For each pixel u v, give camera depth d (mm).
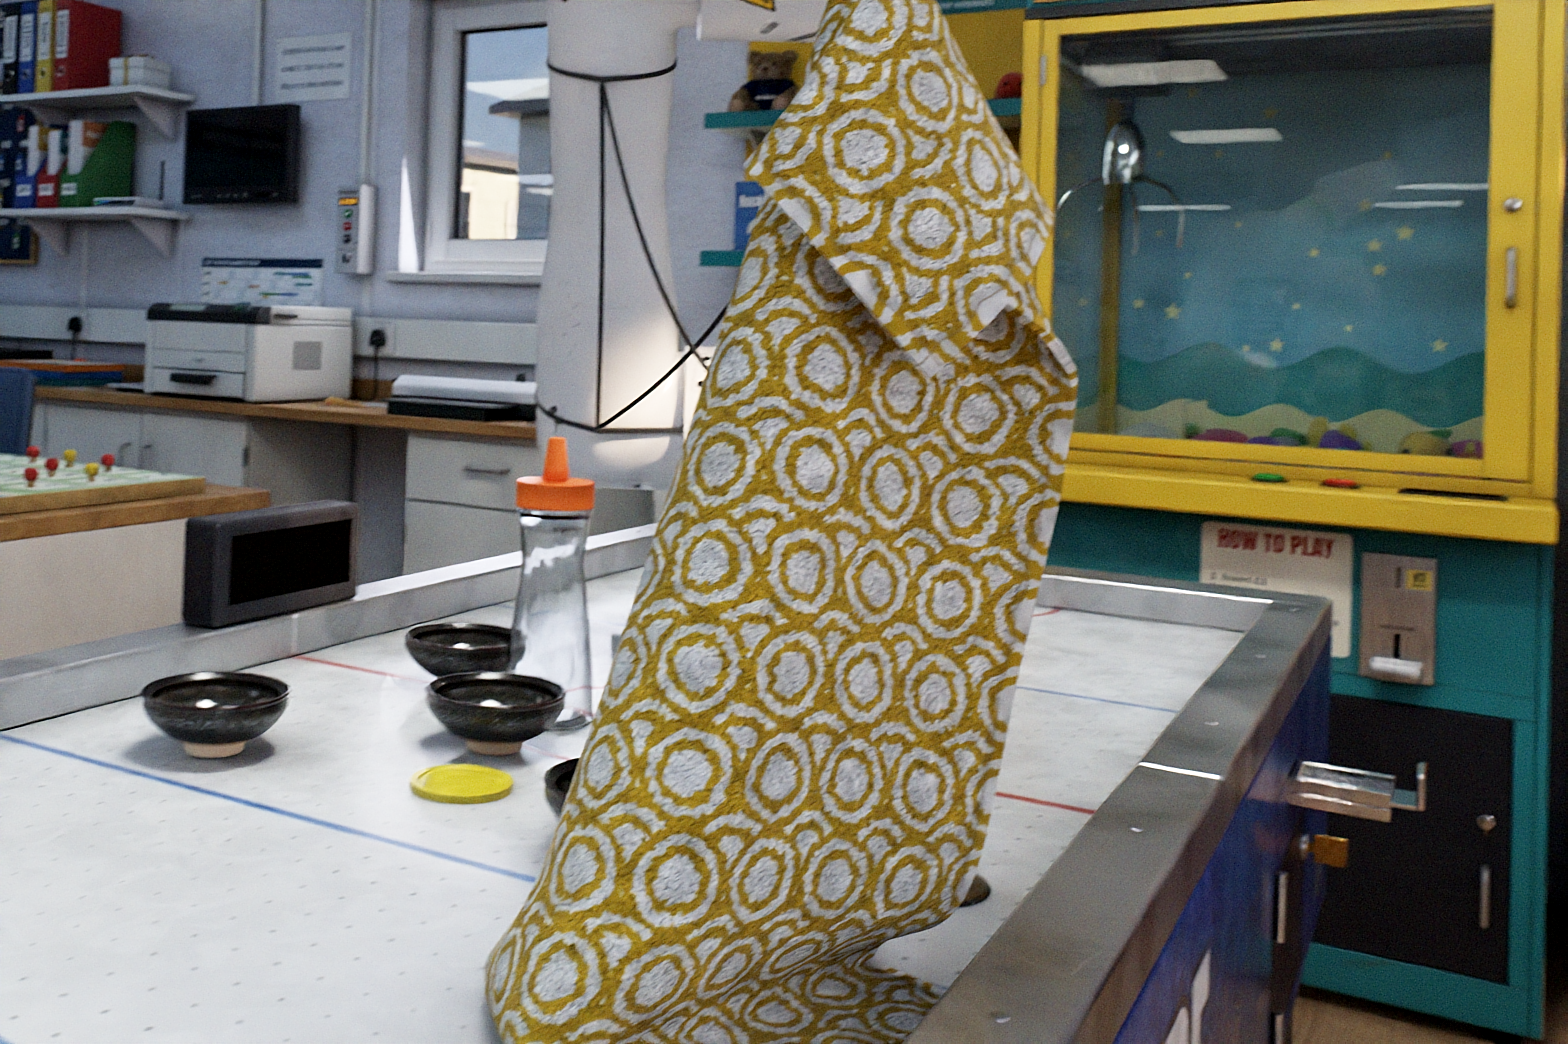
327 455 4344
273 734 1018
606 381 1264
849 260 586
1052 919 651
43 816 840
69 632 2237
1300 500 2305
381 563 4379
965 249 593
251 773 931
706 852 568
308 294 4557
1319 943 2388
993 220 603
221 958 664
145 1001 621
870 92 597
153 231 4809
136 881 750
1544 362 2253
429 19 4476
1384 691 2350
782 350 606
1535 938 2236
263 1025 603
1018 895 771
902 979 657
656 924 561
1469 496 2214
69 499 2295
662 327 1269
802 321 608
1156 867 720
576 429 1289
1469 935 2280
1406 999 2320
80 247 5108
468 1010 622
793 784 589
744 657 582
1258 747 1008
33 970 646
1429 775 2314
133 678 1100
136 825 830
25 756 950
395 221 4393
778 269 616
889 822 615
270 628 1225
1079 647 1394
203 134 4693
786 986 631
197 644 1155
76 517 2244
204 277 4790
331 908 724
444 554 3688
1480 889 2274
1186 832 774
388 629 1358
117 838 809
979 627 635
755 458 598
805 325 608
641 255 1238
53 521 2208
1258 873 1023
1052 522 630
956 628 632
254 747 986
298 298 4577
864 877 610
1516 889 2250
